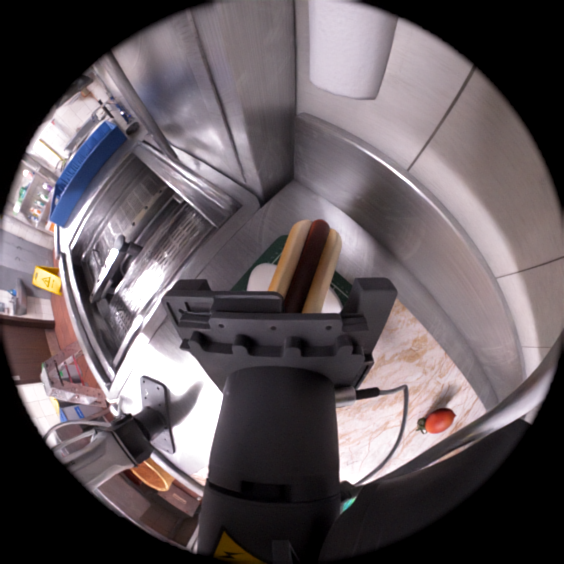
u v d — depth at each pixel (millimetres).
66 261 348
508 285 119
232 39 51
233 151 229
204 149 292
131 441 136
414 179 162
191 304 82
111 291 449
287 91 150
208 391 271
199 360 75
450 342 263
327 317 64
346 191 262
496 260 125
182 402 267
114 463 75
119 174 404
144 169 502
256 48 72
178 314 84
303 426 51
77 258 434
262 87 126
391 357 268
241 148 215
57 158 716
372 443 236
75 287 322
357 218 299
